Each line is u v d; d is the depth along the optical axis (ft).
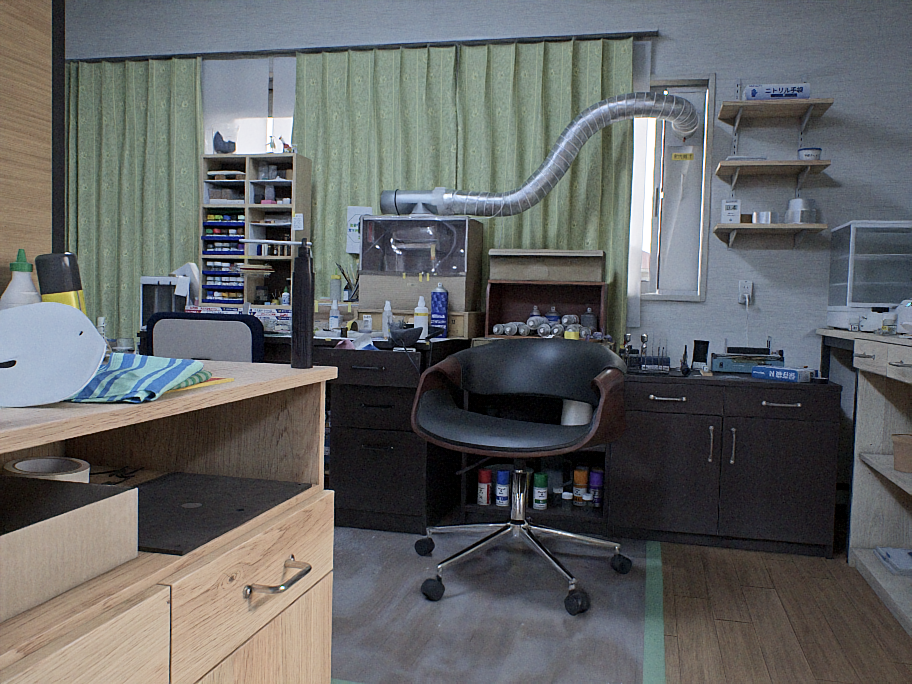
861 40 10.459
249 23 12.428
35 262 3.520
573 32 11.030
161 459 3.869
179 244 12.516
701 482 9.217
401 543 9.130
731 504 9.152
